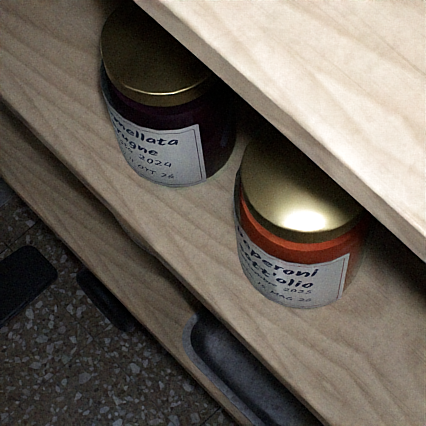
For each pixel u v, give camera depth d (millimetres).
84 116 748
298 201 573
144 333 1515
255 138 589
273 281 639
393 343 672
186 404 1472
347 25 347
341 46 344
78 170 733
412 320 677
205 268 699
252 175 580
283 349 675
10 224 1593
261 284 661
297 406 1017
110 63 612
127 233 1083
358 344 673
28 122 751
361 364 668
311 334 678
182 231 710
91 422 1470
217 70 360
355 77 339
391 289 686
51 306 1539
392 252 696
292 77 341
